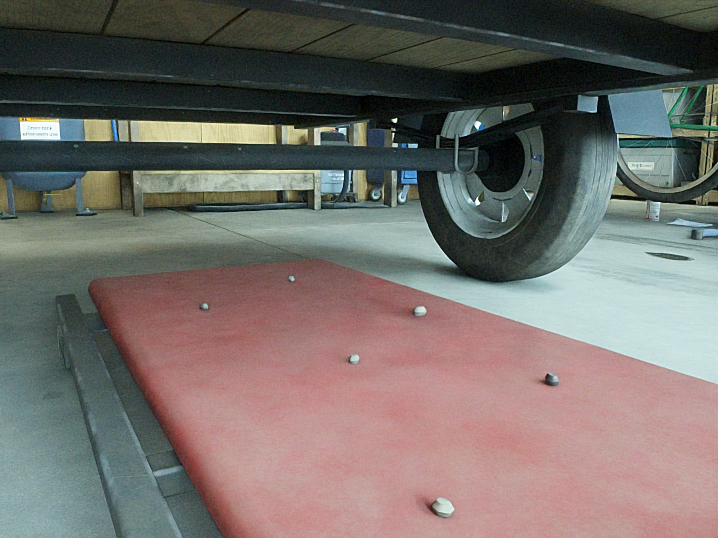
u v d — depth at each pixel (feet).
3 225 7.356
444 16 1.571
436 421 1.000
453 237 4.179
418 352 1.372
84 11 2.001
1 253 5.023
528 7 1.717
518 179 3.784
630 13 1.961
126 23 2.191
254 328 1.560
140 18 2.118
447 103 3.592
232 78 2.686
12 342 2.505
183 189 8.909
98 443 1.051
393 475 0.823
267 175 9.562
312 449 0.897
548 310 3.172
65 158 2.529
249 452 0.885
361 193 12.625
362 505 0.748
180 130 10.467
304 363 1.289
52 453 1.542
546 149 3.340
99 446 1.039
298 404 1.067
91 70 2.380
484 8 1.635
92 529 1.219
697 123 13.514
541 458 0.871
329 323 1.617
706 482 0.794
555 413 1.032
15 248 5.329
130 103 3.751
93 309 3.103
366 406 1.061
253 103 4.170
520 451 0.893
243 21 2.183
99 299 1.937
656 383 1.174
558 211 3.300
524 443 0.919
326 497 0.766
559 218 3.305
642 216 9.531
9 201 8.292
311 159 3.136
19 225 7.357
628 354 2.424
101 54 2.387
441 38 2.465
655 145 13.794
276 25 2.250
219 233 6.573
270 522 0.709
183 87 3.903
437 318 1.679
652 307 3.251
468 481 0.807
